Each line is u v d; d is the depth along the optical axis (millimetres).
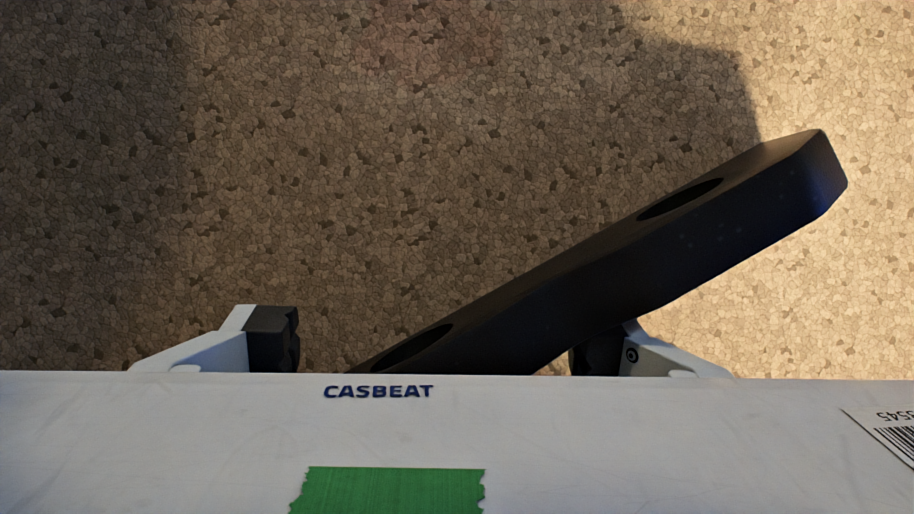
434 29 169
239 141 164
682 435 94
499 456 88
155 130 162
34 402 95
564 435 93
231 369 137
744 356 182
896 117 184
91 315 162
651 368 138
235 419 93
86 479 80
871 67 182
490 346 134
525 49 171
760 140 180
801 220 137
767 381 111
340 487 80
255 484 81
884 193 184
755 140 179
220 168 164
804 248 182
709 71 177
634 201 176
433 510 77
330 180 167
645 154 176
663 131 176
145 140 162
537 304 138
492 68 171
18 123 158
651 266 134
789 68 180
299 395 100
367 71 167
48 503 76
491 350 134
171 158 163
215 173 164
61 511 75
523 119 172
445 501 79
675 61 176
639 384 108
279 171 166
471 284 172
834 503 82
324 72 166
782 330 183
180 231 164
